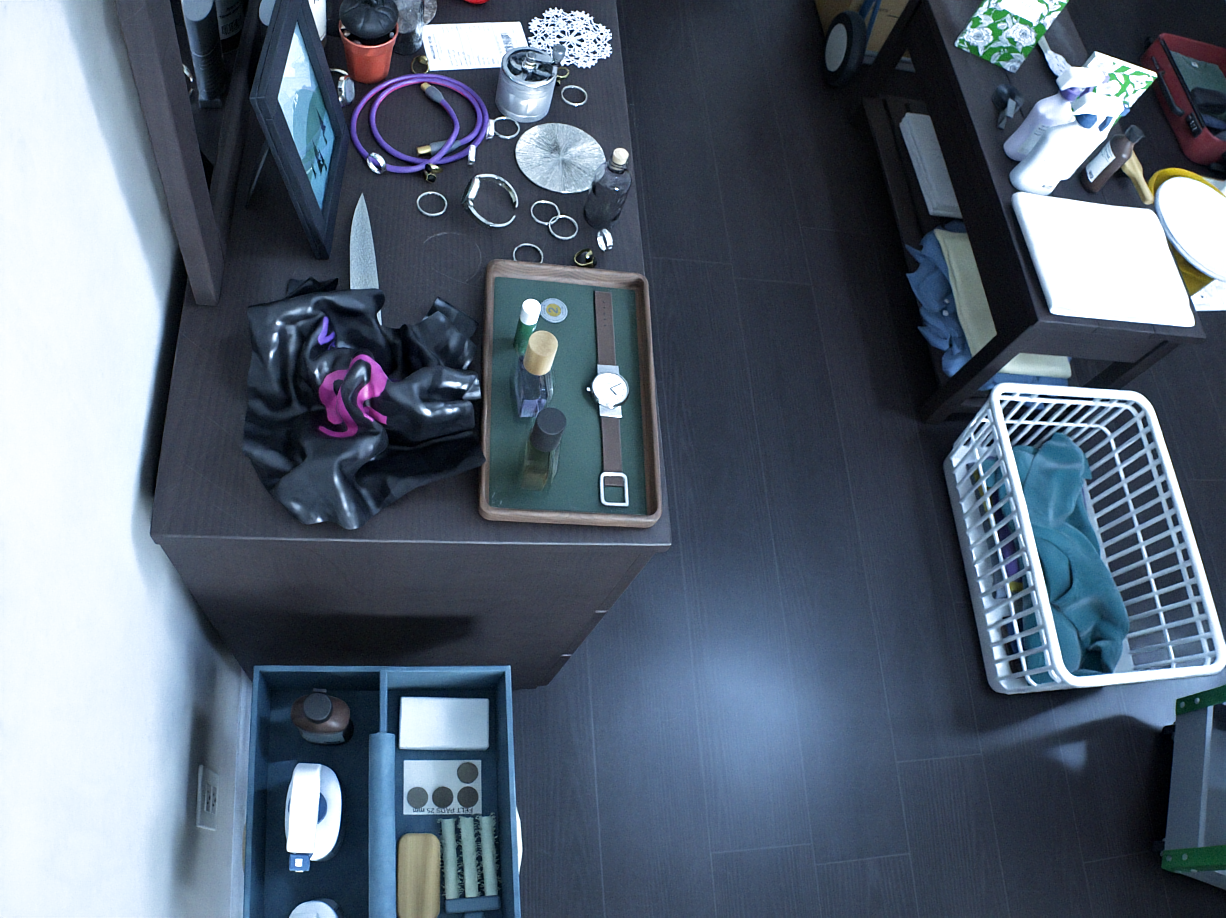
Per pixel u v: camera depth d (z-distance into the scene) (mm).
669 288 2014
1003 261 1745
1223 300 2457
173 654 924
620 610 1682
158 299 832
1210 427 2231
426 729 1052
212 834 1112
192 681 1016
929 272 2066
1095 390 1816
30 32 492
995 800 1680
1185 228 2072
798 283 2103
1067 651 1738
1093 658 1771
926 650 1783
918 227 2140
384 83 1009
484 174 966
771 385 1966
